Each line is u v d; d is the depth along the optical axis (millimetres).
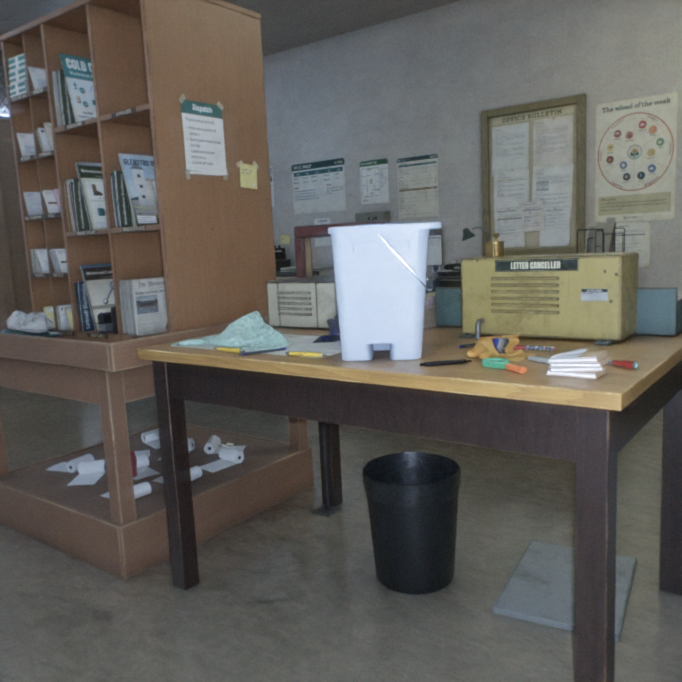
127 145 2482
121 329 2502
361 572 2257
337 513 2757
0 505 2786
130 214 2449
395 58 5951
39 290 2863
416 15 5768
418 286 1637
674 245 4820
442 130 5780
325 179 6611
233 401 1926
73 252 2656
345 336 1686
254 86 2570
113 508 2289
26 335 2434
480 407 1449
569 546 2329
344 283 1657
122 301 2493
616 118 4926
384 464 2294
